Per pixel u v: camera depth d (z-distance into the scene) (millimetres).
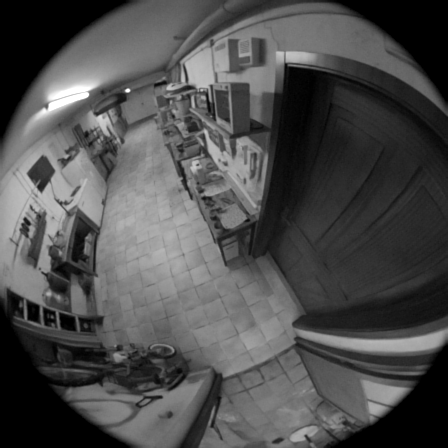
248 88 433
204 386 749
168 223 2389
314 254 954
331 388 531
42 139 812
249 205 1252
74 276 1348
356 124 353
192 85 1347
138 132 5781
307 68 276
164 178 3115
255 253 1820
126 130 6520
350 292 677
